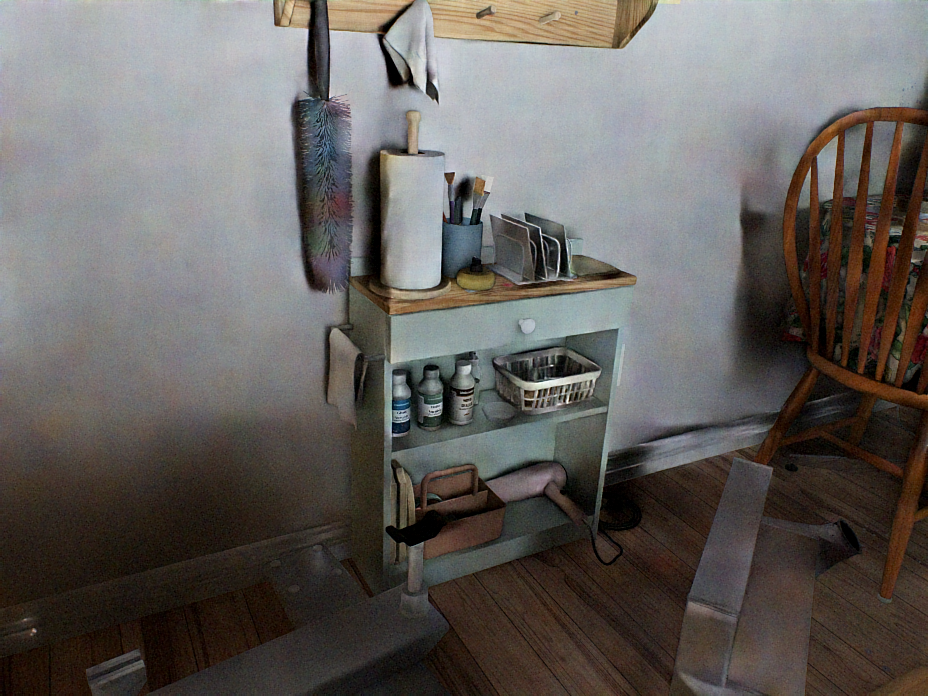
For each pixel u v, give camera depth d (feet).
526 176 5.016
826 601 5.176
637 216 5.614
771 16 5.560
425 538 3.762
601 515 6.024
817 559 5.148
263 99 4.039
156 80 3.765
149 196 3.935
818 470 6.890
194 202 4.053
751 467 5.042
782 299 6.796
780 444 6.124
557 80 4.874
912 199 4.605
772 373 7.115
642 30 5.056
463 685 4.324
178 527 4.683
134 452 4.378
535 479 5.641
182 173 3.973
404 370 5.009
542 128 4.945
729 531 4.325
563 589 5.152
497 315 4.434
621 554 5.511
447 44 4.429
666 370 6.377
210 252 4.186
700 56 5.371
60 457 4.186
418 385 4.728
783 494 6.464
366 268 4.585
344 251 4.225
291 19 3.929
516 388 5.055
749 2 5.414
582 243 5.336
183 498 4.630
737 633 4.154
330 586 4.344
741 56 5.556
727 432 7.054
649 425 6.521
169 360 4.287
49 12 3.466
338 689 3.538
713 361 6.635
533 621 4.843
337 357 4.405
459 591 5.082
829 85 6.112
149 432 4.379
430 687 3.681
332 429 4.974
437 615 3.928
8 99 3.505
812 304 5.531
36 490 4.187
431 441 4.642
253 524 4.937
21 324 3.858
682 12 5.163
